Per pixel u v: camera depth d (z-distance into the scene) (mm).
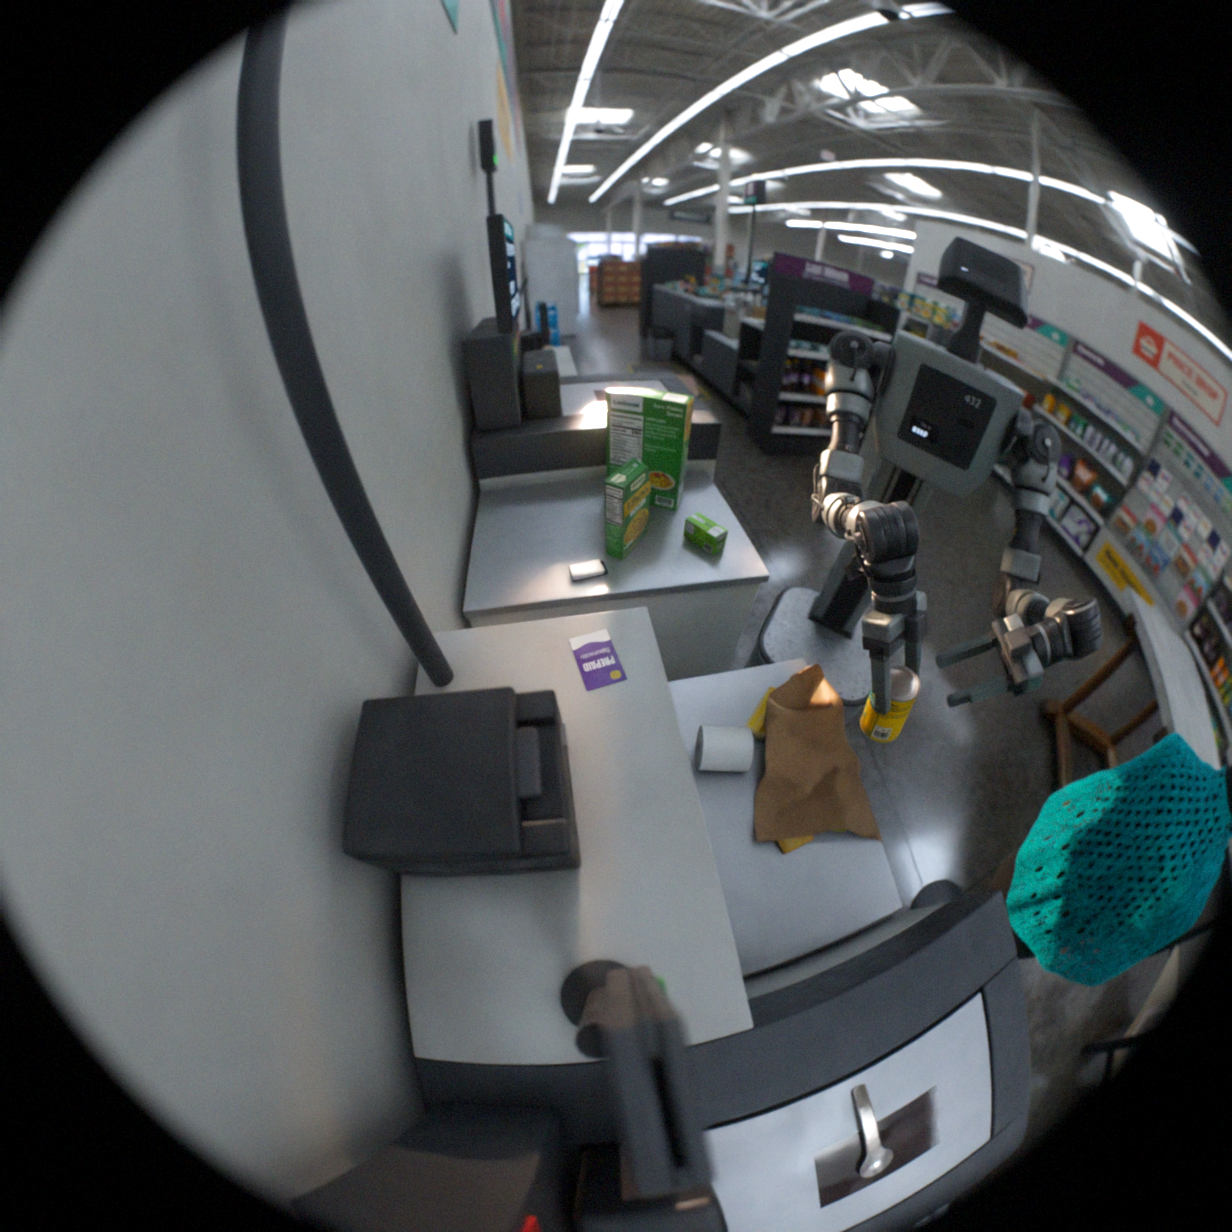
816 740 622
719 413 3181
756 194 2521
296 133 117
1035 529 516
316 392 217
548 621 570
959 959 233
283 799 223
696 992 269
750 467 2537
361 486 292
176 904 91
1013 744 1167
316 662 308
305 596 301
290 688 264
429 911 316
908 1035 189
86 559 80
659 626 945
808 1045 213
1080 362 1533
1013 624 406
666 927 316
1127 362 993
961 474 608
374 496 460
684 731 668
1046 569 1960
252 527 229
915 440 633
